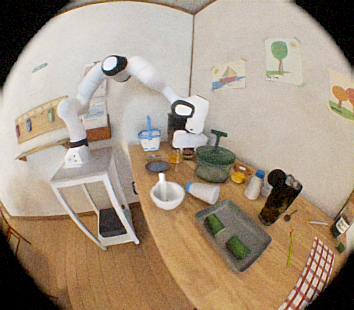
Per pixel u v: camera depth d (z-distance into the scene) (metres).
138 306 0.239
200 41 0.658
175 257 0.179
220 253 0.174
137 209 1.205
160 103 0.931
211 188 0.317
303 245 0.118
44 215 0.519
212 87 0.749
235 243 0.178
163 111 0.979
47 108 0.362
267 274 0.101
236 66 0.506
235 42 0.413
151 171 0.474
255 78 0.436
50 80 0.272
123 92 0.726
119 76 0.359
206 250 0.195
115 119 0.790
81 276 0.275
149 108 0.902
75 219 0.413
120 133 0.861
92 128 0.687
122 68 0.315
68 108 0.295
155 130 0.819
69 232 0.615
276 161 0.457
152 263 0.646
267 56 0.302
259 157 0.552
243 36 0.339
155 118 0.970
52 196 0.599
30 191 0.364
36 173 0.425
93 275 0.353
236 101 0.608
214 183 0.444
